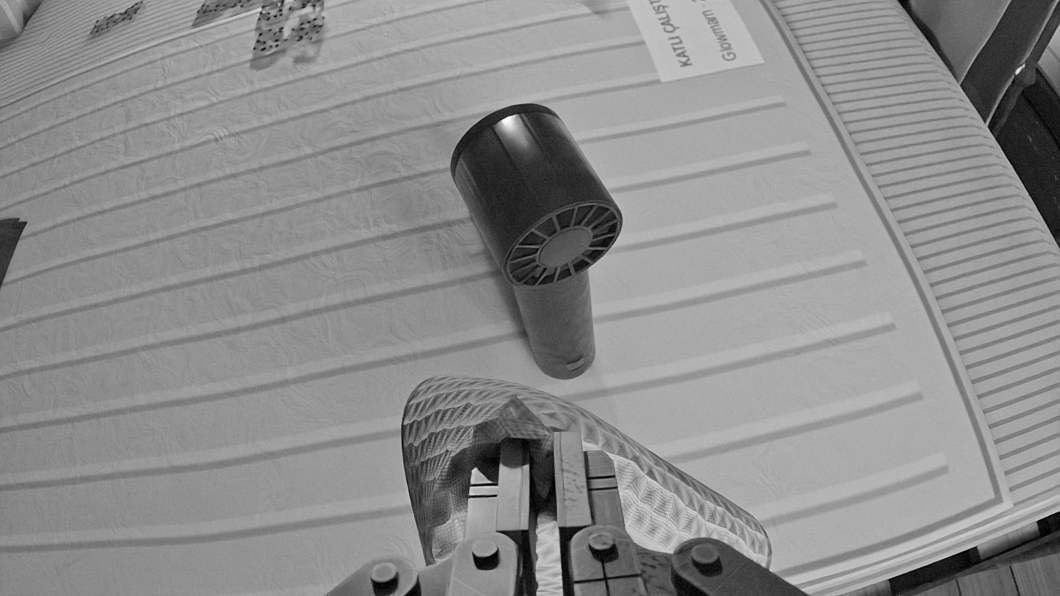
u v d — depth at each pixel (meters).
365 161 0.593
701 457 0.430
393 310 0.515
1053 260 0.463
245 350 0.514
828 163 0.529
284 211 0.578
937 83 0.567
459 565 0.117
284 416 0.483
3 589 0.432
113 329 0.542
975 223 0.488
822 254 0.490
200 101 0.672
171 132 0.655
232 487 0.460
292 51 0.687
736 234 0.509
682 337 0.474
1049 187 0.660
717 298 0.485
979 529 0.393
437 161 0.582
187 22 0.762
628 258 0.511
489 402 0.201
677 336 0.475
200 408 0.494
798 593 0.102
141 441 0.486
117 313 0.550
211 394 0.499
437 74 0.637
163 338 0.530
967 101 0.568
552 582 0.208
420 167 0.581
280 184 0.595
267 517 0.446
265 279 0.545
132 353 0.527
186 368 0.513
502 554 0.119
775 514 0.404
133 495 0.464
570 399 0.463
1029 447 0.398
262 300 0.535
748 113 0.565
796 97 0.567
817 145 0.539
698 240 0.511
